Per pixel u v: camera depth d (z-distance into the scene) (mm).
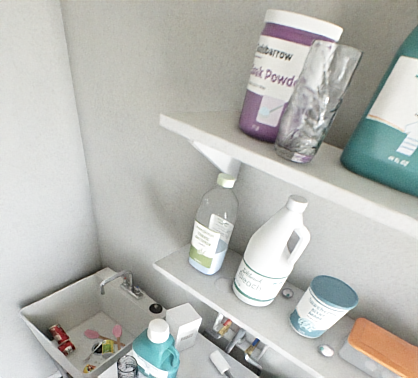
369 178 428
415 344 689
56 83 877
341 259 683
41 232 1149
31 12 736
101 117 919
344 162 443
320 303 579
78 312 1547
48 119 920
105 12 701
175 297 1280
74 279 1473
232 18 544
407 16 410
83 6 730
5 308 1233
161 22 631
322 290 585
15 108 831
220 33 571
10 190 957
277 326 679
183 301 1256
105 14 704
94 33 755
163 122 483
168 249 1103
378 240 607
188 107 707
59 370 1703
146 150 878
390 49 438
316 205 647
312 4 464
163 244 1105
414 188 397
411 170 387
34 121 891
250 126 464
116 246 1353
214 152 578
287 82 402
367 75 471
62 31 811
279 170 406
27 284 1250
